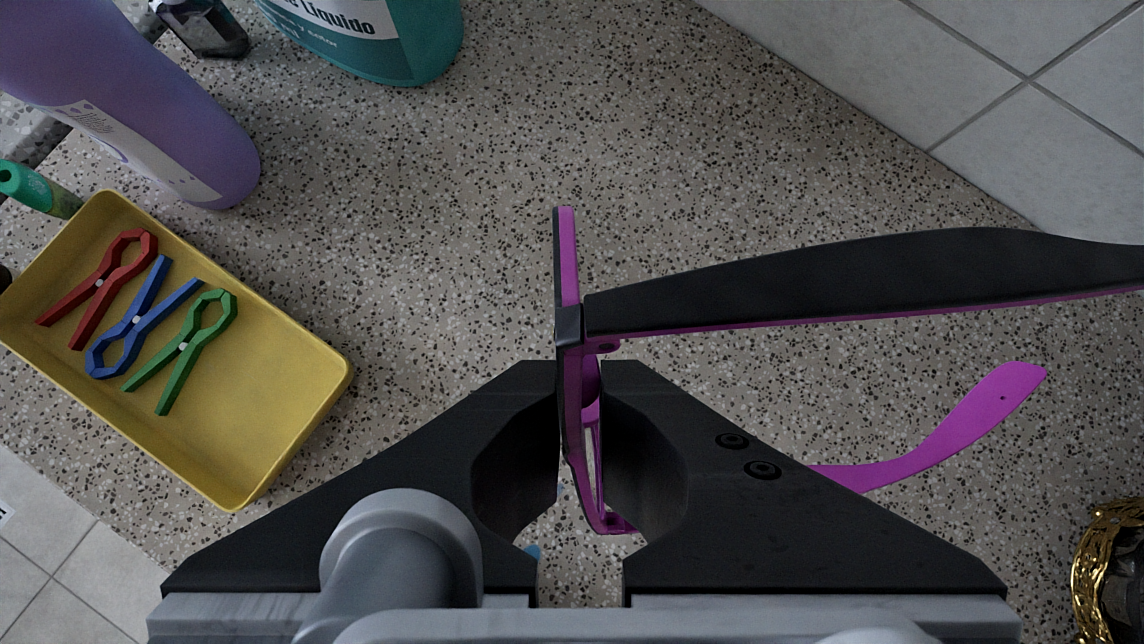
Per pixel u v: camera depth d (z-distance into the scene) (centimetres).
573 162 46.0
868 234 46.2
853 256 8.6
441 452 9.7
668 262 45.1
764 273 8.5
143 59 31.5
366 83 46.2
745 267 8.5
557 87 46.9
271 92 45.7
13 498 123.5
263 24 46.6
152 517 40.4
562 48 47.5
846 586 6.6
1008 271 8.6
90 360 40.5
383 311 43.4
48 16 26.0
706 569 6.9
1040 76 37.0
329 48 43.2
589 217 45.3
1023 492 43.5
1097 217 43.2
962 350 45.1
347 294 43.5
